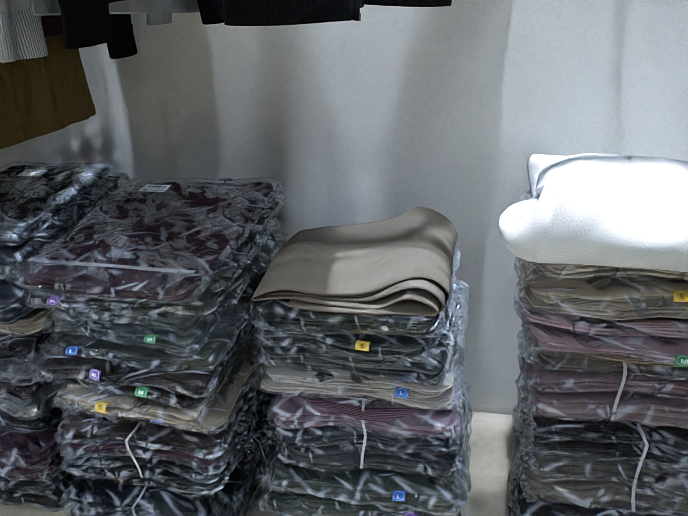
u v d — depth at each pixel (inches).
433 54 46.07
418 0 34.99
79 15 29.69
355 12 33.49
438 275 36.15
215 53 49.85
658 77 43.20
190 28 49.59
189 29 49.64
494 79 45.71
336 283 36.84
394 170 49.90
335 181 51.39
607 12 42.50
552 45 44.01
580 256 31.18
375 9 45.88
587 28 43.13
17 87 43.58
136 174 55.47
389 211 51.24
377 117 48.69
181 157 53.85
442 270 37.02
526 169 47.49
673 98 43.45
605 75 43.92
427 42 45.86
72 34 29.64
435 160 48.85
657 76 43.19
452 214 50.09
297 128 50.51
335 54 47.71
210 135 52.49
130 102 53.10
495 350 53.52
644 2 41.79
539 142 46.56
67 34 29.53
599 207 30.62
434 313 35.13
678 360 32.22
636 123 44.57
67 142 55.93
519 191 48.21
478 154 47.92
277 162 51.97
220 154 52.90
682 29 41.84
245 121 51.32
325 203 52.29
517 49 44.63
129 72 52.14
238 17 31.52
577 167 34.12
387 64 47.08
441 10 44.87
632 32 42.58
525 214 32.98
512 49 44.71
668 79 43.10
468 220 49.97
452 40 45.42
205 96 51.35
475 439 52.73
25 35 31.98
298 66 48.69
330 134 50.06
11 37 30.81
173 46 50.45
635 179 33.05
